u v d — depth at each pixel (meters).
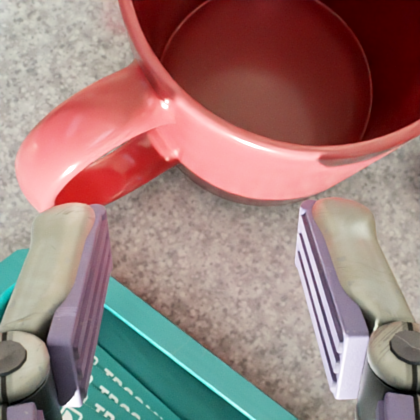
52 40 0.220
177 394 0.208
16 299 0.098
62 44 0.220
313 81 0.218
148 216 0.215
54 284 0.099
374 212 0.218
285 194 0.180
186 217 0.216
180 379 0.207
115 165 0.200
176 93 0.120
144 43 0.121
